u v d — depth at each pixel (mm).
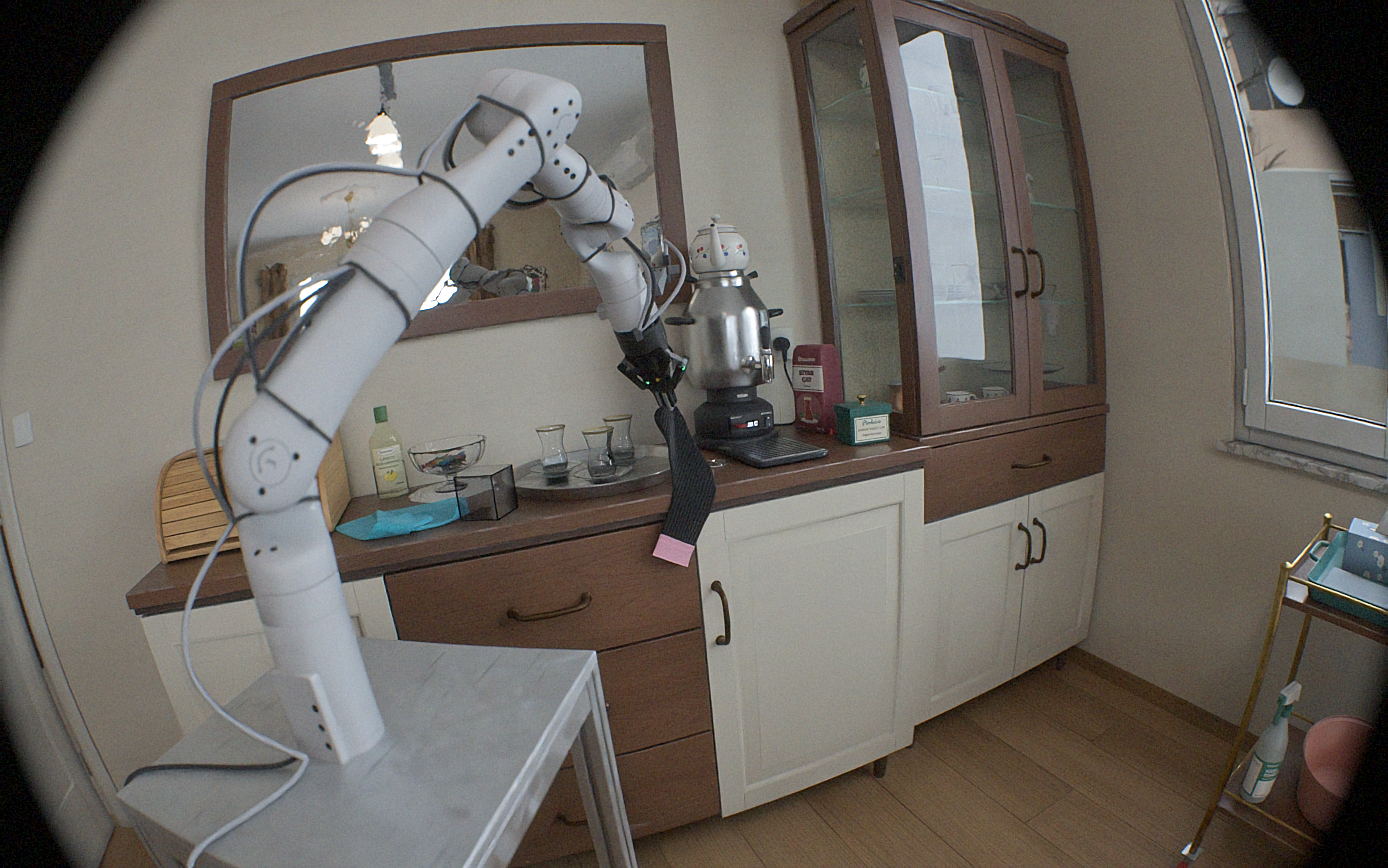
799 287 1684
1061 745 1525
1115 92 1307
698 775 1296
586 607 1104
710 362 1402
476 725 601
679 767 1275
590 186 775
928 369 1380
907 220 1295
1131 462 1612
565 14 1323
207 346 1190
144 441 1158
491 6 1254
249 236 424
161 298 1114
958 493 1476
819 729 1386
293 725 528
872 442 1383
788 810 1506
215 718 583
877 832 1375
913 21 1214
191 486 1010
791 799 1546
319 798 472
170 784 448
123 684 1198
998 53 1311
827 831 1409
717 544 1207
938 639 1556
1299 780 736
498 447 1495
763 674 1301
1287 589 750
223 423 1239
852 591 1340
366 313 503
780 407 1729
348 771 517
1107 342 1621
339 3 1107
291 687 514
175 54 955
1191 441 1390
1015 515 1568
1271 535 1153
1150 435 1529
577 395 1538
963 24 1260
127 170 989
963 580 1539
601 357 1541
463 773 524
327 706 521
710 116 1510
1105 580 1759
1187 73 1049
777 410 1727
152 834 405
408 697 654
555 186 744
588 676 716
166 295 1119
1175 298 1350
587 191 775
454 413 1444
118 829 1181
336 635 532
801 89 1524
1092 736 1521
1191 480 1407
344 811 459
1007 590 1617
